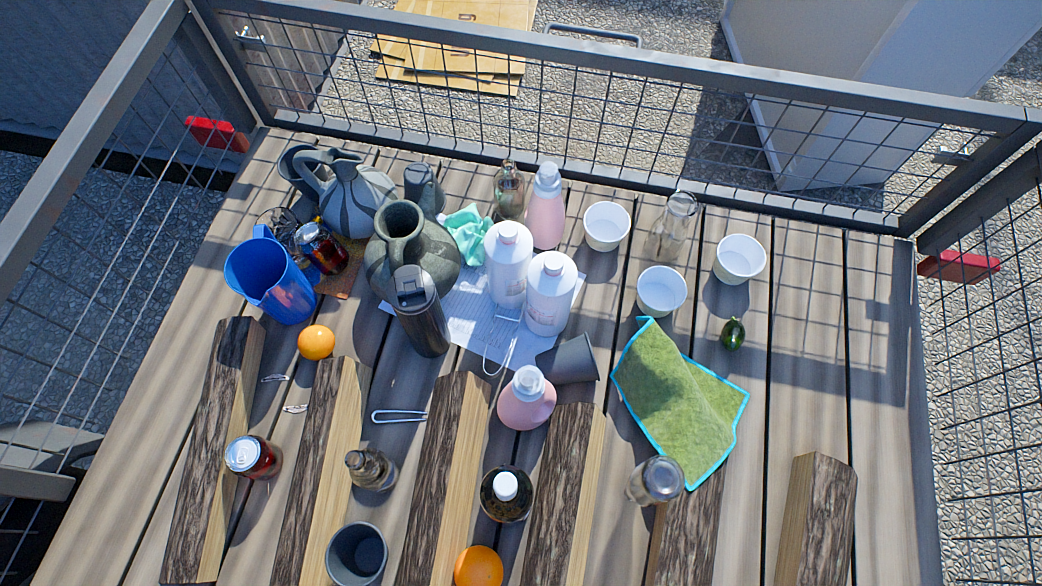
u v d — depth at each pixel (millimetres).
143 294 1708
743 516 973
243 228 1203
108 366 1617
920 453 1016
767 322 1120
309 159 1042
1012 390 1592
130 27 1419
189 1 1318
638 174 1243
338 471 955
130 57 946
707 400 1049
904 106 917
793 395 1059
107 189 1861
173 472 1001
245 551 950
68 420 1555
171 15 1004
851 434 1032
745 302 1135
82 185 1867
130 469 1003
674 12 2197
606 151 1927
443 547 887
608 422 1038
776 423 1038
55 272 1738
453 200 1233
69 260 1754
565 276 926
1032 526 1449
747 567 941
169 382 1067
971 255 1202
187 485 929
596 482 976
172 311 1126
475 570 869
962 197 1853
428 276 888
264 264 1062
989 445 1531
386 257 1024
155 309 1688
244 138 1381
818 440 1025
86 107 903
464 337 1104
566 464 934
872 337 1106
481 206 1227
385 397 1056
